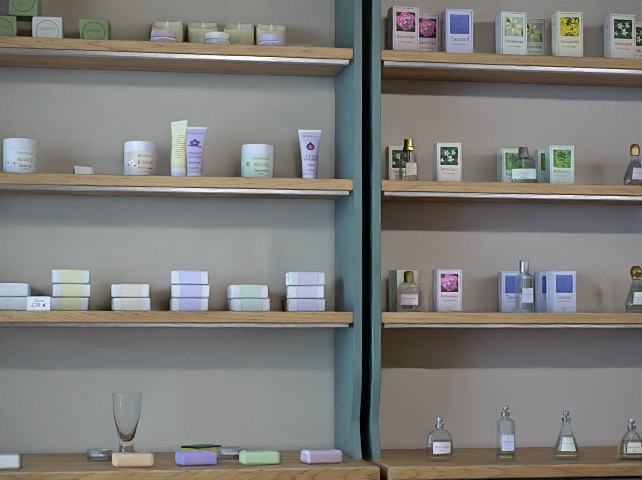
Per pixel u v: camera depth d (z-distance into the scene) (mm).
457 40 3475
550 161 3461
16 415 3354
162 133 3455
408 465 3084
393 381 3514
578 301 3609
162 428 3410
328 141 3524
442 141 3574
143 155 3292
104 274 3409
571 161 3468
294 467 3035
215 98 3482
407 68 3409
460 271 3405
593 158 3640
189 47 3229
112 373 3398
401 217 3544
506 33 3500
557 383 3586
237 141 3485
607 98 3656
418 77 3531
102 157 3426
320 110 3525
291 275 3333
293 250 3492
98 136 3428
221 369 3443
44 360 3373
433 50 3526
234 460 3192
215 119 3479
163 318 3181
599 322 3355
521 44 3506
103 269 3410
